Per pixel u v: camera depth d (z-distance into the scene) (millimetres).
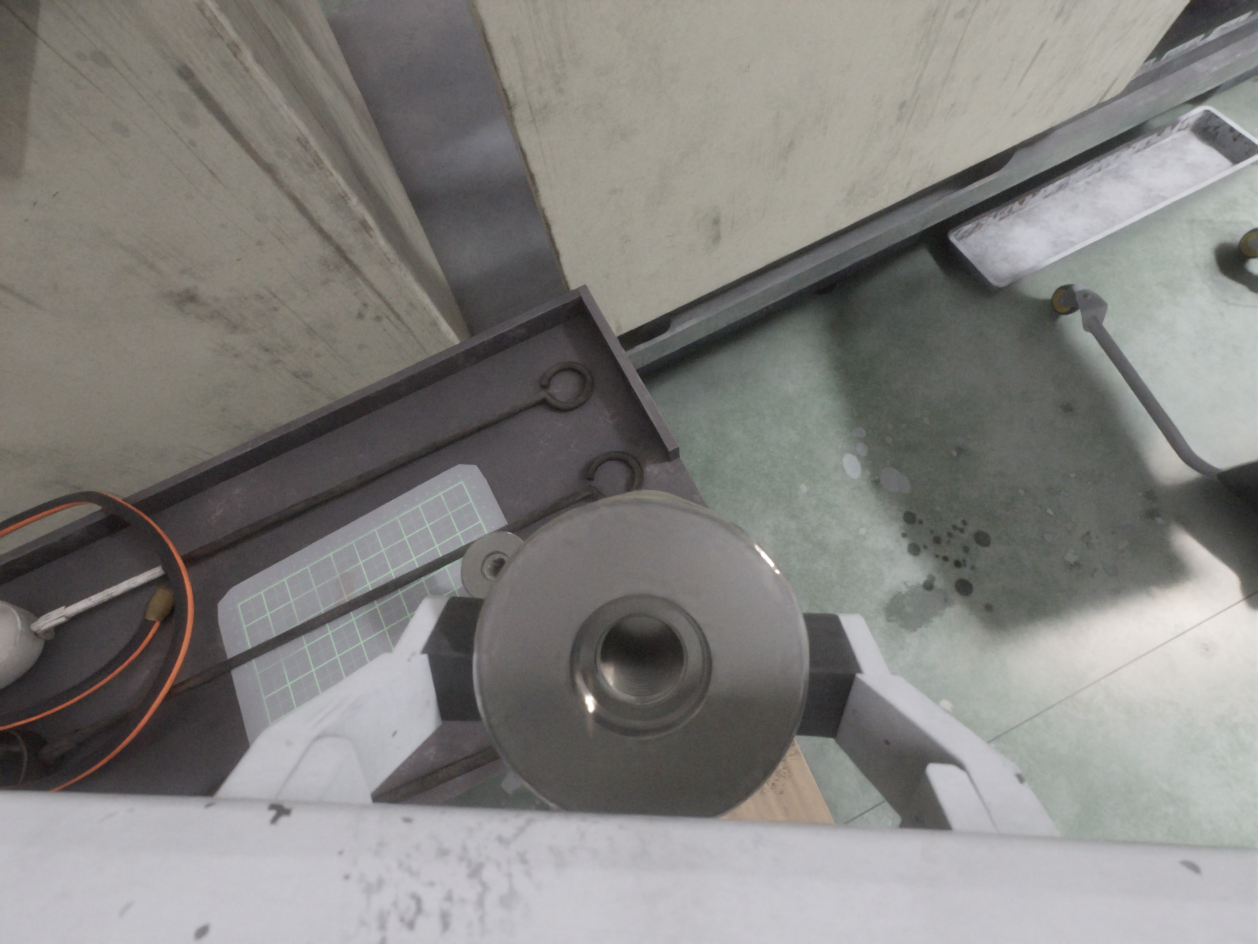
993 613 1160
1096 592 1156
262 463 596
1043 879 57
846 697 95
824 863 57
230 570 558
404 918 52
